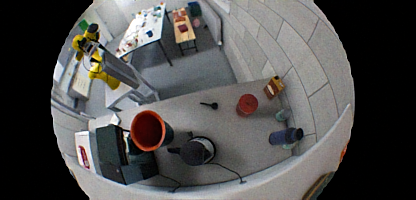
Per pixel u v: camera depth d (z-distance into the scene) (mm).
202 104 770
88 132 501
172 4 2567
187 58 2038
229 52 1702
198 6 2517
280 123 670
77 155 460
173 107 783
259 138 660
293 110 578
